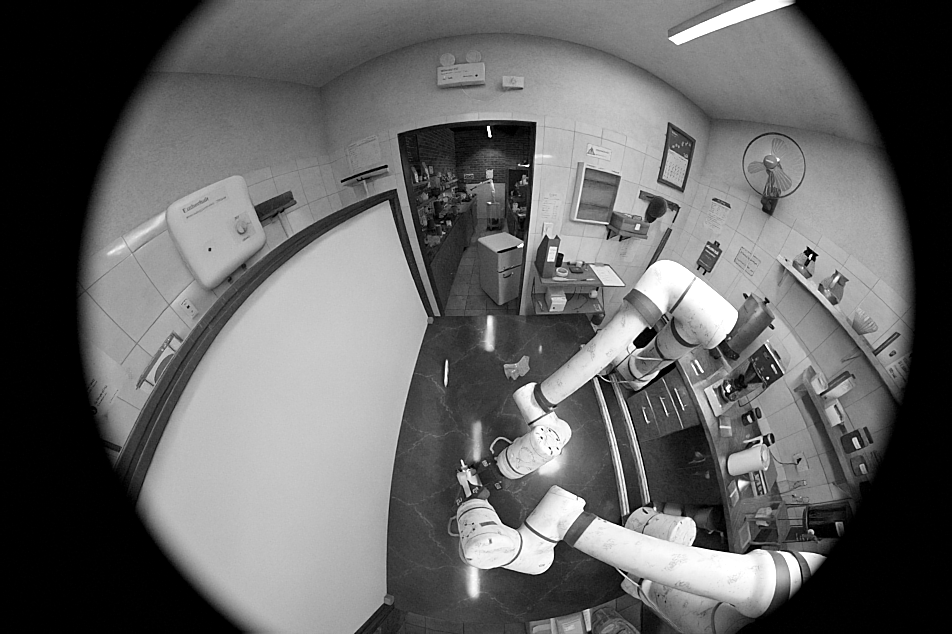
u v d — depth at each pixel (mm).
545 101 625
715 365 655
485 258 2207
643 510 264
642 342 1346
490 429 731
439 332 1200
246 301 136
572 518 170
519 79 518
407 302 950
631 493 377
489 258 2111
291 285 263
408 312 959
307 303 317
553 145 820
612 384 858
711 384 570
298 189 563
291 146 378
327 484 192
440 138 2935
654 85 347
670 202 925
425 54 367
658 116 508
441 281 2148
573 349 1079
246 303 136
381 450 505
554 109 656
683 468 423
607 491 426
